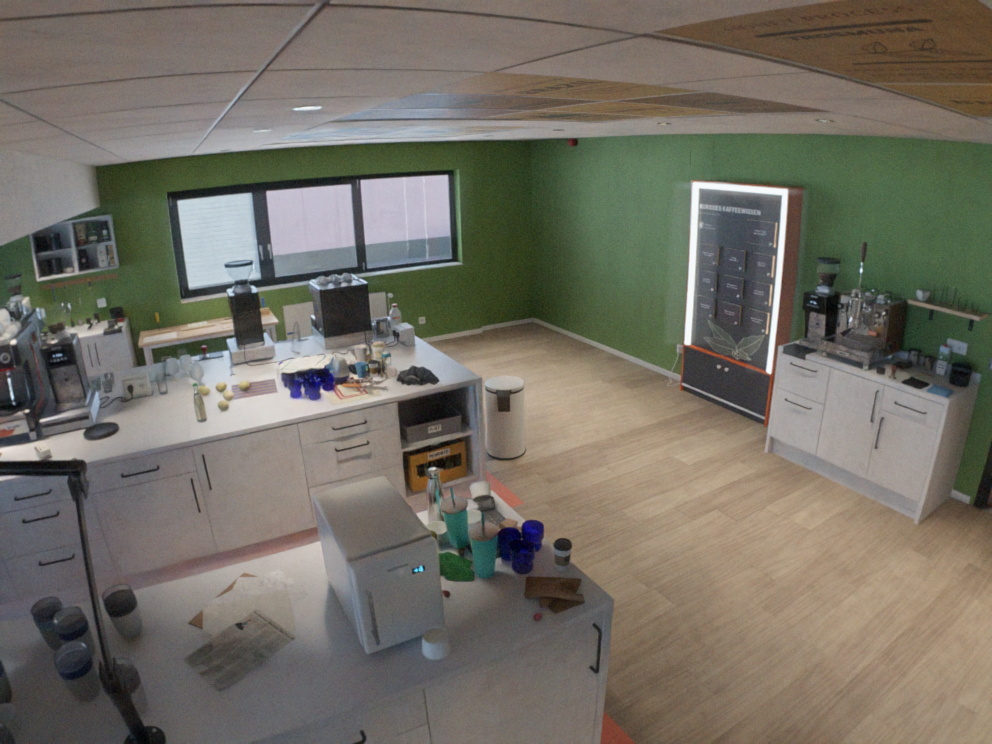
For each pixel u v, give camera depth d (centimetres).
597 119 383.7
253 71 132.7
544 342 768.8
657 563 345.4
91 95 129.7
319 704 150.4
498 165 772.2
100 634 125.3
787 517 381.7
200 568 332.0
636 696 253.0
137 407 352.7
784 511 388.8
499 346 756.9
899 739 210.2
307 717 145.8
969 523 352.0
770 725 229.5
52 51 80.7
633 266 660.2
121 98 143.2
